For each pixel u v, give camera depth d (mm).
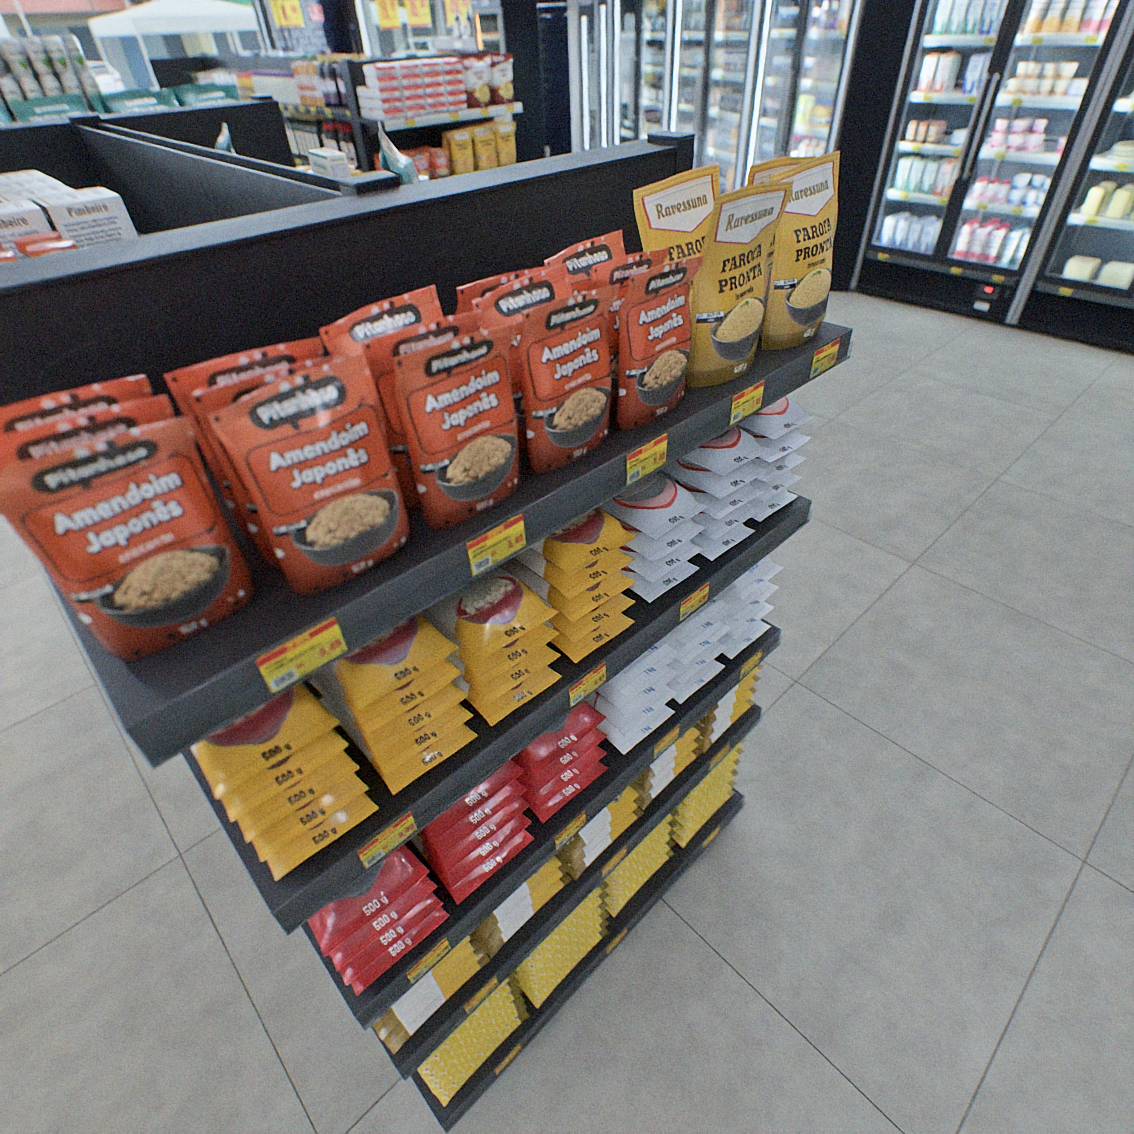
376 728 681
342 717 751
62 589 441
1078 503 2908
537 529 652
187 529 465
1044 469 3126
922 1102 1347
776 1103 1354
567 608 815
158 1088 1408
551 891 1186
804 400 3755
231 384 461
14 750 2091
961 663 2232
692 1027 1460
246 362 507
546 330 581
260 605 533
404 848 842
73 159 1591
